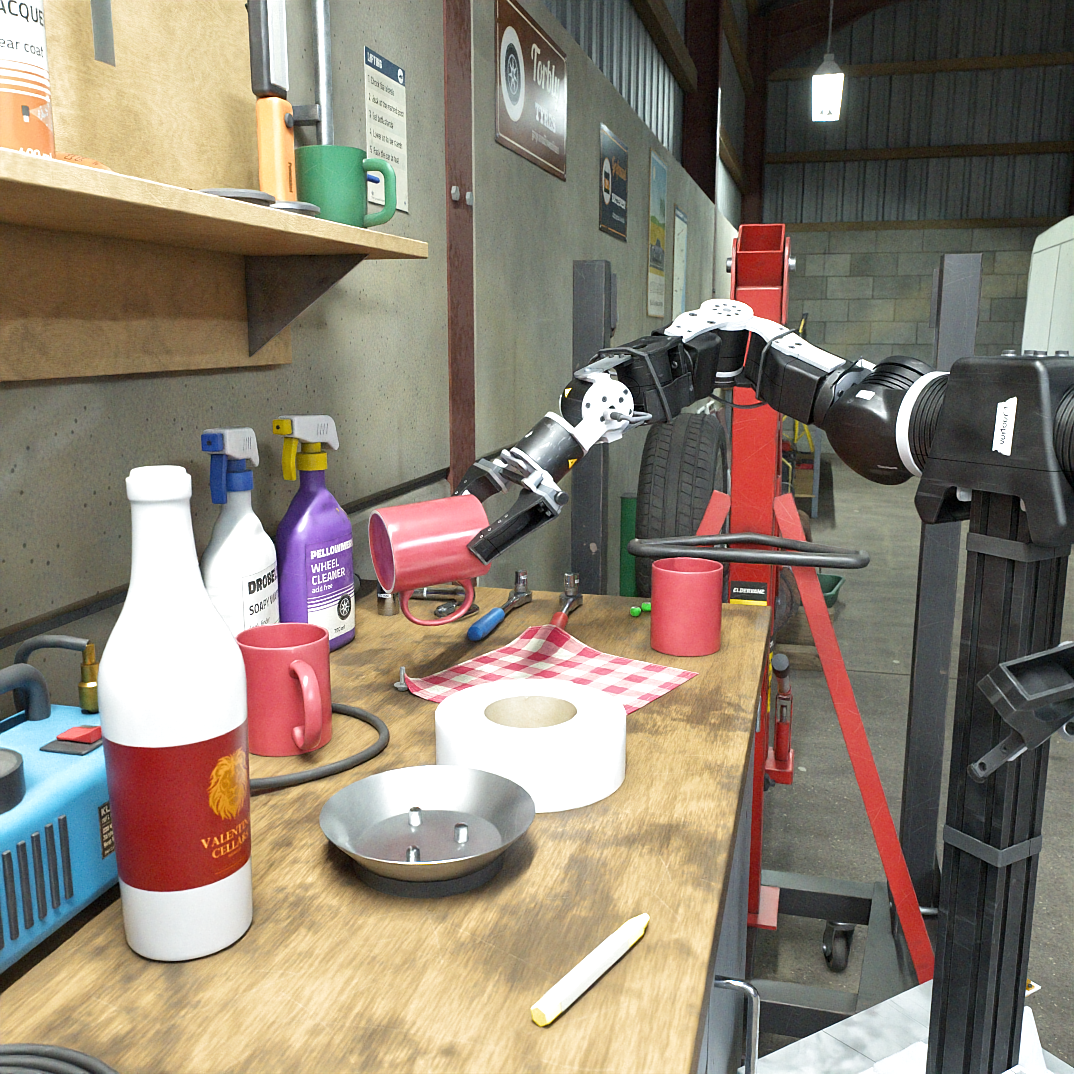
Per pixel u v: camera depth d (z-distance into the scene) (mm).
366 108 1493
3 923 570
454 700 883
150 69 988
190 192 755
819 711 3529
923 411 965
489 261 2081
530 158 2320
